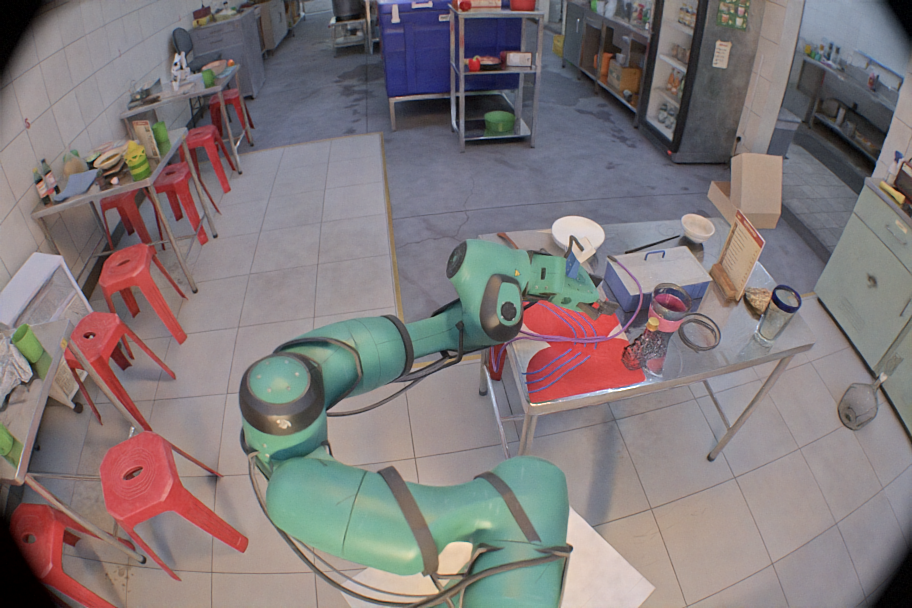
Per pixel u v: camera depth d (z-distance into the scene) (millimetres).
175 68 2718
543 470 521
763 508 1420
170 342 2042
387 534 437
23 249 1620
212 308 2218
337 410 1806
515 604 401
